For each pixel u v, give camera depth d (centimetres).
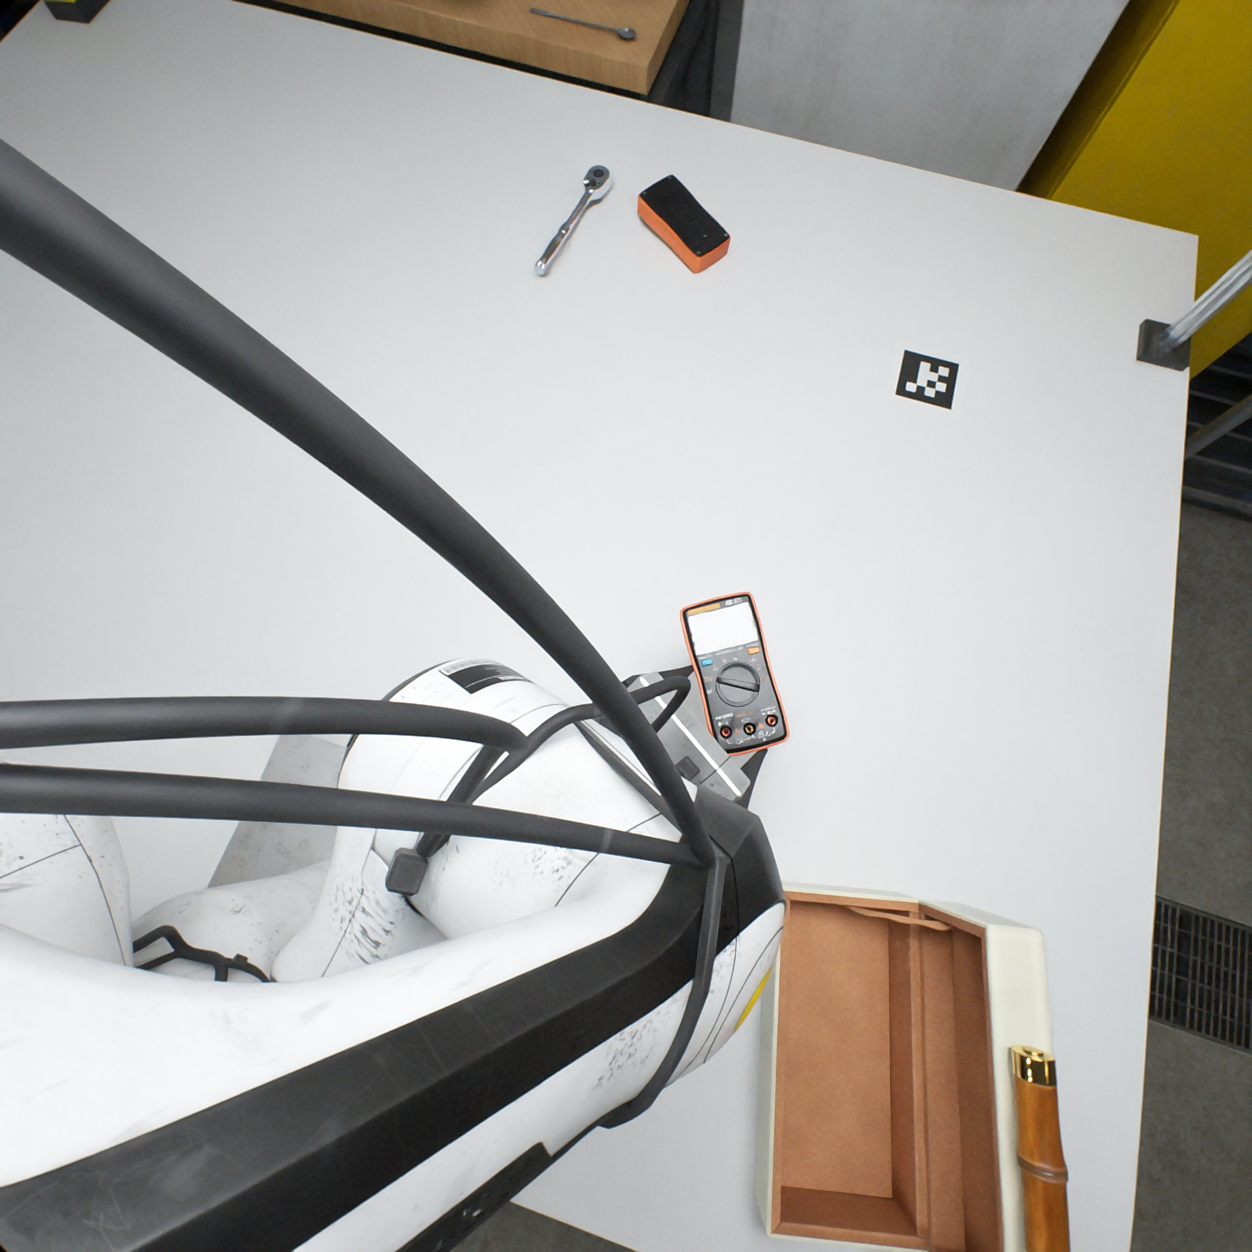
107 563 66.5
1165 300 78.5
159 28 91.2
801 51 101.7
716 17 131.3
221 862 57.1
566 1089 12.0
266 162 83.6
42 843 24.8
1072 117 111.0
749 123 114.3
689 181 83.6
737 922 17.1
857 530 68.6
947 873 58.3
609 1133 52.0
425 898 20.0
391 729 9.4
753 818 20.2
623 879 16.4
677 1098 52.8
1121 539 68.7
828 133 111.6
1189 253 80.8
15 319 75.6
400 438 71.4
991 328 77.0
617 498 69.4
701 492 69.8
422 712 9.8
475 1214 11.3
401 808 9.8
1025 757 61.5
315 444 5.1
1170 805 142.0
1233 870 138.1
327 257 79.1
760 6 98.1
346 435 5.2
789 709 62.7
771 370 74.7
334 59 89.6
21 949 7.6
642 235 80.7
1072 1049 54.1
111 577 66.1
